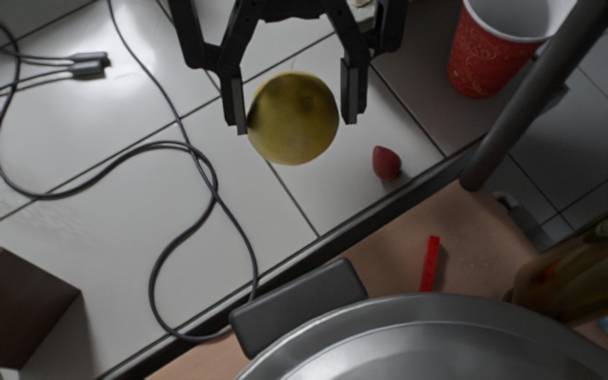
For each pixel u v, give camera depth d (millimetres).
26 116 488
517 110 338
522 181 1331
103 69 502
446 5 517
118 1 528
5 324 364
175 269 438
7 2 531
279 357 255
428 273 421
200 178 464
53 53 510
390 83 490
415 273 432
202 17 519
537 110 331
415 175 460
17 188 461
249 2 302
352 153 468
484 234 442
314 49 504
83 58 497
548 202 1312
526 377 234
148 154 473
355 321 259
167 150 473
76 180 466
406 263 435
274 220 450
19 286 356
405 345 242
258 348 288
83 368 414
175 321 424
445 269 433
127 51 508
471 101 482
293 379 242
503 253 436
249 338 289
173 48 508
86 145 477
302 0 311
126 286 434
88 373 413
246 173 464
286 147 348
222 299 431
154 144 471
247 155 470
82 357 417
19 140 480
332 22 313
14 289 352
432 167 464
